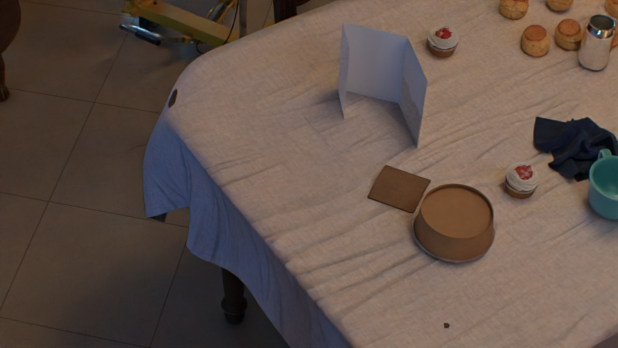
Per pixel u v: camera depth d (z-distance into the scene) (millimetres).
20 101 3547
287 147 2391
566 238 2260
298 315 2258
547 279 2190
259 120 2440
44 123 3488
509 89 2532
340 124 2441
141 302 3070
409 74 2383
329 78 2531
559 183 2355
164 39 3494
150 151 2483
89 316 3032
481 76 2556
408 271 2193
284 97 2487
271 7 3878
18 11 3486
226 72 2511
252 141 2394
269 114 2453
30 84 3598
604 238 2262
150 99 3571
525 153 2407
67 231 3217
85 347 2968
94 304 3059
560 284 2180
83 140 3448
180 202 2530
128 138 3460
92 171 3368
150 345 2981
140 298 3078
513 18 2682
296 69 2539
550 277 2193
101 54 3698
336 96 2496
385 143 2410
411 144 2411
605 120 2482
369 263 2199
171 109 2448
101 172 3367
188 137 2368
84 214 3260
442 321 2121
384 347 2060
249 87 2498
